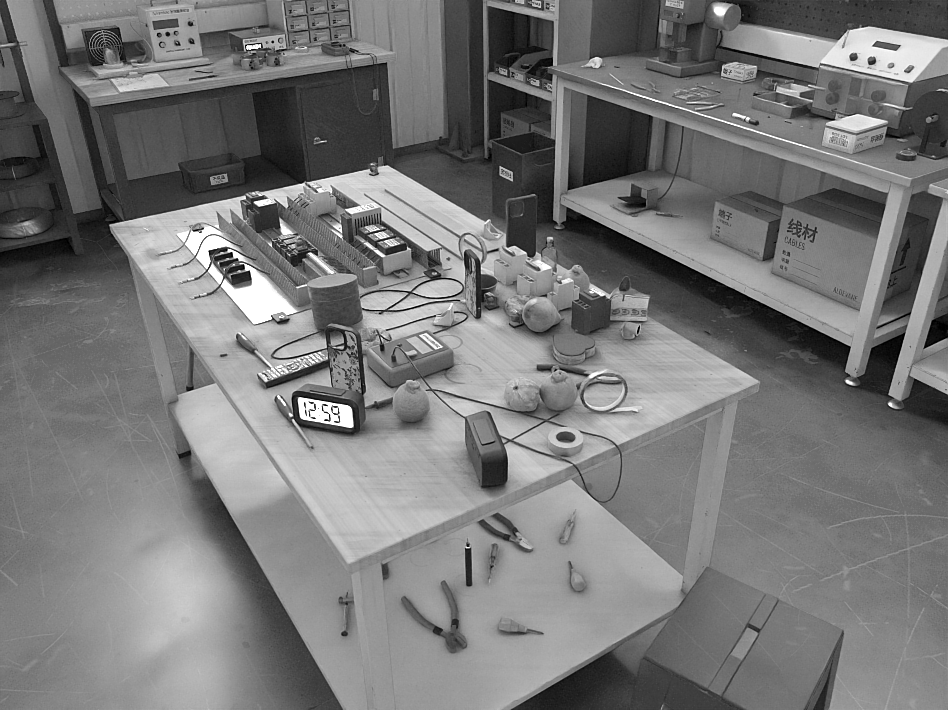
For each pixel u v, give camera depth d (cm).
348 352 161.3
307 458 149.9
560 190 430.5
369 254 215.4
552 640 189.1
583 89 392.1
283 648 215.5
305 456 150.4
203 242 231.2
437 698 176.8
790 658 156.4
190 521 256.5
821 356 331.9
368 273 204.8
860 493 262.7
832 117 318.2
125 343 348.9
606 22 432.1
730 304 369.8
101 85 386.0
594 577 205.0
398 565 209.4
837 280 325.9
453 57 526.3
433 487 142.6
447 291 204.5
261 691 204.7
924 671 206.7
